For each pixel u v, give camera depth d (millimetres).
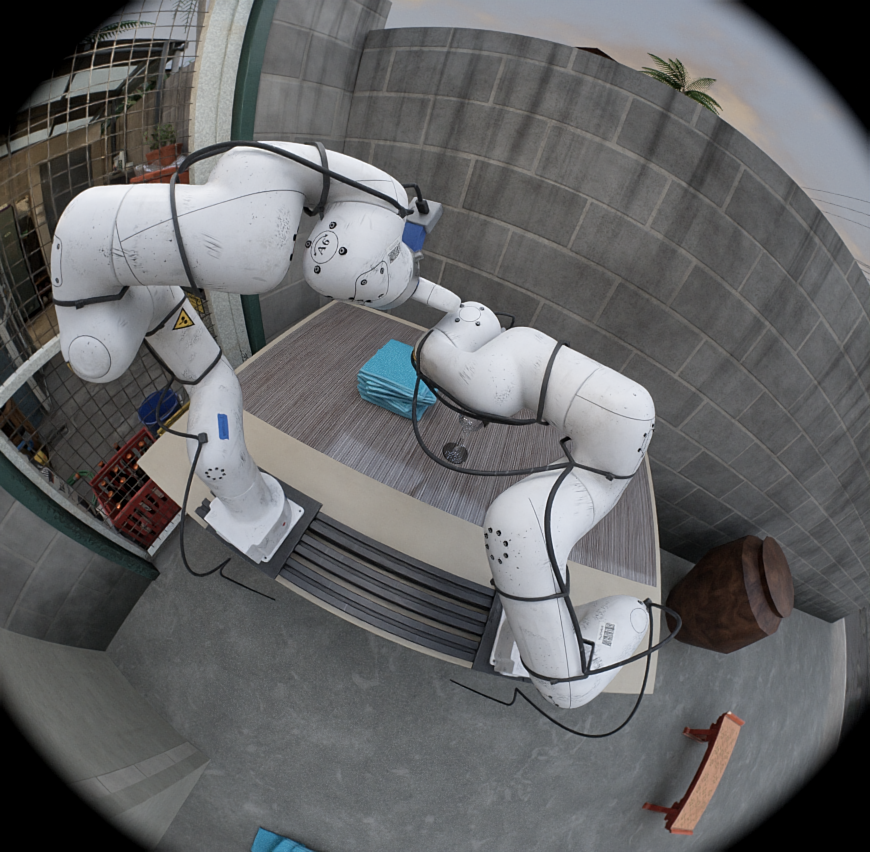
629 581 601
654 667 440
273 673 764
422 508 637
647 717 773
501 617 464
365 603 445
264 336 1042
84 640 380
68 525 391
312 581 451
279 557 451
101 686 294
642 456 221
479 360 290
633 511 756
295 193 157
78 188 982
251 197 133
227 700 618
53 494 355
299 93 486
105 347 130
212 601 866
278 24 219
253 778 410
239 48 224
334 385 817
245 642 809
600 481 239
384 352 819
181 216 112
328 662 860
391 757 636
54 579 312
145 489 811
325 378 827
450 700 846
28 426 723
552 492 200
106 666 408
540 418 265
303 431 692
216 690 628
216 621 819
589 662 193
